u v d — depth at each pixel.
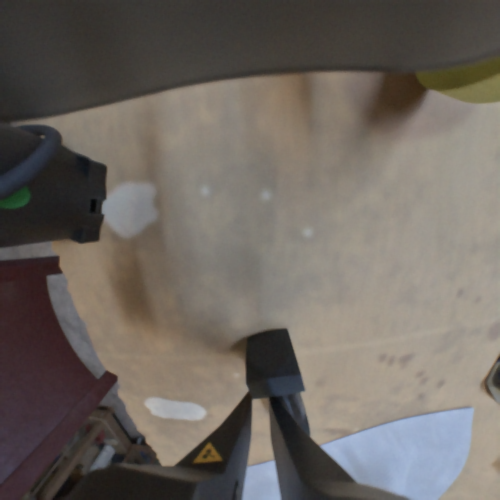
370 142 0.068
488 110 0.060
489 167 0.065
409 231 0.077
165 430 0.135
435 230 0.075
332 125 0.068
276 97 0.067
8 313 0.228
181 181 0.079
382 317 0.090
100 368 1.455
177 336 0.103
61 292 1.249
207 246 0.086
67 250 0.093
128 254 0.090
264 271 0.087
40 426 0.237
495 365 0.094
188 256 0.088
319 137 0.070
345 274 0.085
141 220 0.085
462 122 0.062
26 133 0.051
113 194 0.082
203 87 0.067
